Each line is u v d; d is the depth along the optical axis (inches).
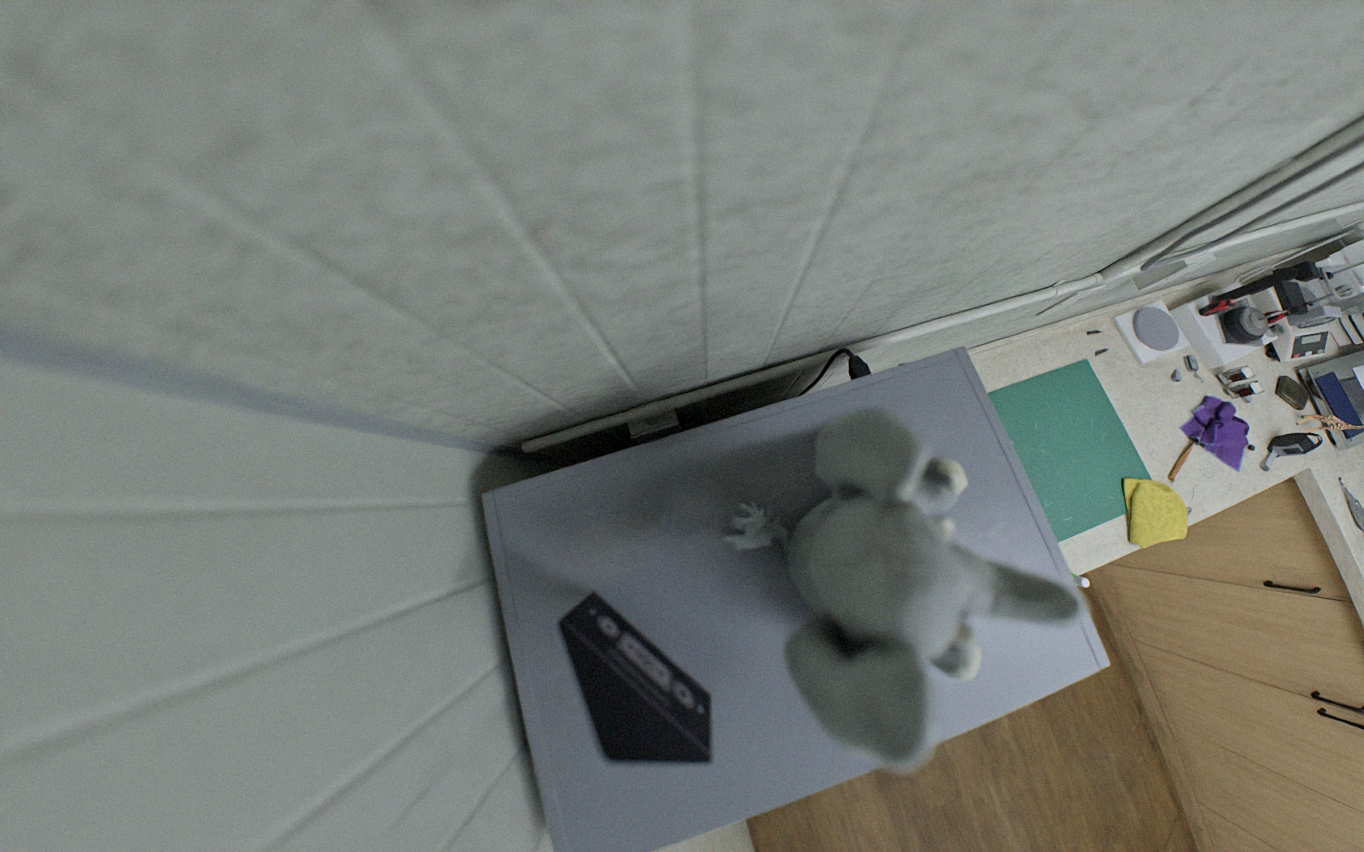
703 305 11.16
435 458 13.95
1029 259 15.83
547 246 6.96
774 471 14.46
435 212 5.53
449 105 4.26
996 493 14.29
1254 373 36.57
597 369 13.22
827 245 9.96
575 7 3.76
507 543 13.80
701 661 12.93
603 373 13.74
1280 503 37.80
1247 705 44.70
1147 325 36.72
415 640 10.62
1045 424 35.03
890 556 6.90
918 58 5.45
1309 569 36.38
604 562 13.67
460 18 3.54
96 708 4.59
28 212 3.47
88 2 2.40
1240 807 47.23
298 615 7.82
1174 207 14.76
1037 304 25.32
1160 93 7.58
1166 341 36.32
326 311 6.64
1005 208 10.83
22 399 4.68
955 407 15.08
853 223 9.31
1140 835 55.33
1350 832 34.65
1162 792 56.77
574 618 10.82
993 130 7.44
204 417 7.14
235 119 3.61
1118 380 36.25
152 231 4.27
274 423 8.53
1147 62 6.64
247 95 3.47
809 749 12.30
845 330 17.75
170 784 5.06
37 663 4.16
